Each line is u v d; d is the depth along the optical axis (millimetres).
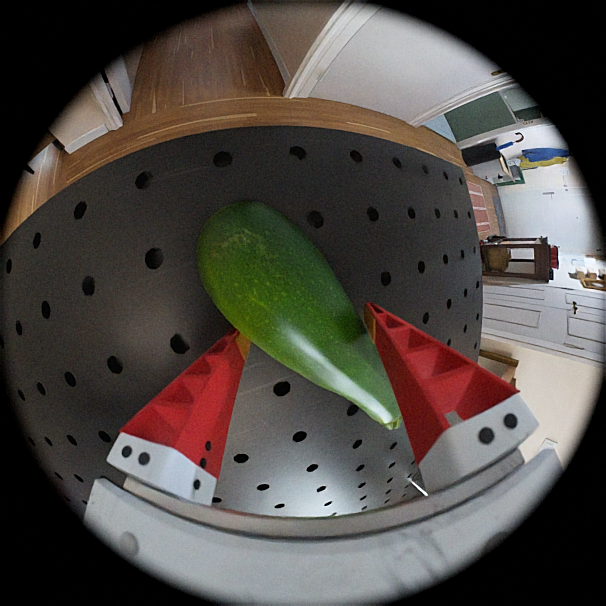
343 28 256
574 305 381
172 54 384
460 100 619
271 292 66
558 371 288
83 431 73
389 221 148
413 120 1031
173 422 58
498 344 562
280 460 138
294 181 116
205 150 92
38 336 56
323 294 76
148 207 86
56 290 64
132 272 88
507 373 454
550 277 711
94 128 344
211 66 535
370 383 106
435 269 177
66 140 256
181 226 96
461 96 572
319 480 160
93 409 79
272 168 109
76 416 71
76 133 276
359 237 138
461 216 195
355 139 128
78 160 393
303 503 159
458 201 191
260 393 125
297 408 137
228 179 101
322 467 157
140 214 85
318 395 142
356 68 536
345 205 131
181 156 87
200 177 95
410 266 162
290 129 109
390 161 143
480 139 1099
